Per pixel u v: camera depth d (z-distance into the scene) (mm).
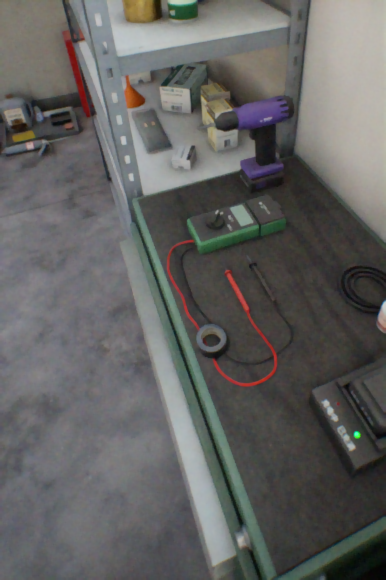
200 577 1153
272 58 1055
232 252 800
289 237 825
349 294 708
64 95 3247
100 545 1215
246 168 915
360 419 515
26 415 1507
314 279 743
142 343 1708
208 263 781
